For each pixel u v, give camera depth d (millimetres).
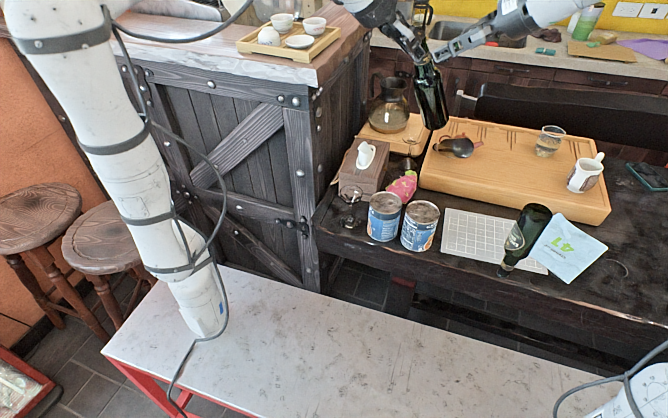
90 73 414
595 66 1806
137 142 496
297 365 827
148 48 988
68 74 405
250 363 833
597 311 869
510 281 917
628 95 1245
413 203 970
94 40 397
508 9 528
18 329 1528
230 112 1111
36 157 1422
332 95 1179
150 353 857
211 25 1087
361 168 1103
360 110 1432
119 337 888
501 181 1094
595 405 752
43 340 1628
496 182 1091
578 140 1247
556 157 1176
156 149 545
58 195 1319
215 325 862
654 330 837
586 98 1284
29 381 1415
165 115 1188
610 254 968
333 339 870
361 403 766
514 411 748
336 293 1763
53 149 1474
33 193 1331
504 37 2231
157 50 981
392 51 2156
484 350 841
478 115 1453
